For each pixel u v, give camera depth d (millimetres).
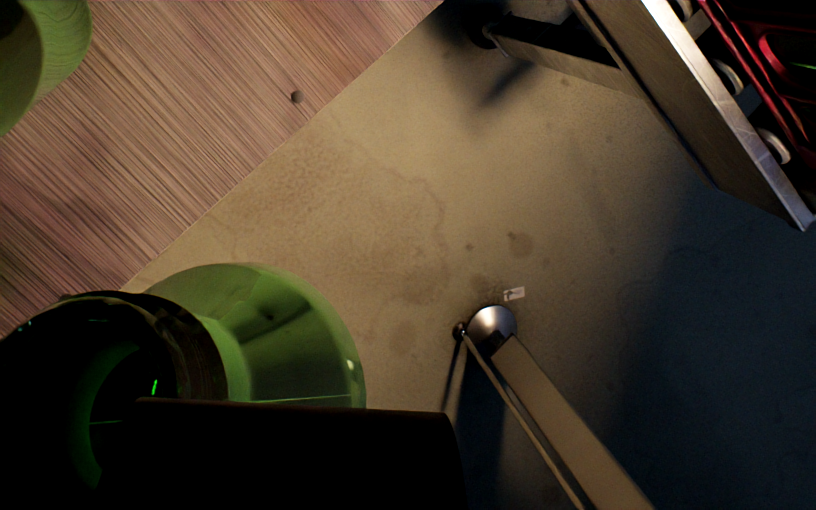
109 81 452
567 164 1291
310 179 1157
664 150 1348
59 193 449
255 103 479
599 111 1302
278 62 482
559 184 1289
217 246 1123
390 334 1217
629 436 1375
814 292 1481
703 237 1390
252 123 480
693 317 1397
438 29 1201
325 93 492
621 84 807
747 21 527
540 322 1300
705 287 1400
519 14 1241
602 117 1304
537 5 1250
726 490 1454
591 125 1299
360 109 1172
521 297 1285
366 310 1202
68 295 454
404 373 1230
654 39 604
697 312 1399
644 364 1372
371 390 1215
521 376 1100
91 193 454
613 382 1355
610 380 1353
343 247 1182
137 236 464
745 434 1457
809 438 1508
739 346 1435
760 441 1470
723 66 592
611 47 686
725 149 646
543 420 1009
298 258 1161
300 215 1157
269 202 1141
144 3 454
